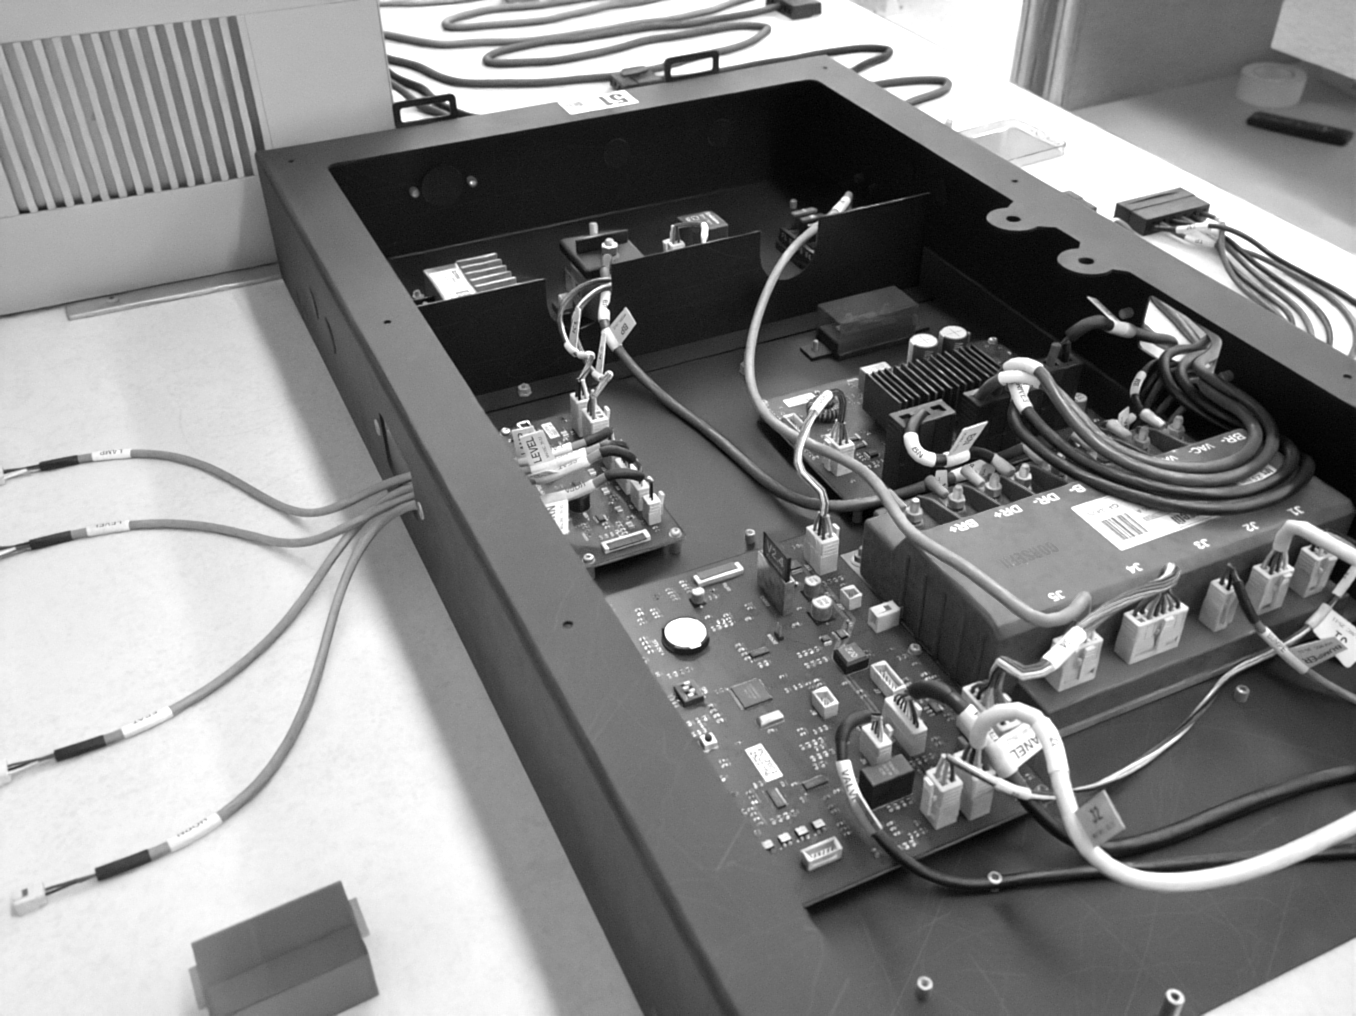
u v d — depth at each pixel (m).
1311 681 0.612
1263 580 0.606
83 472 0.755
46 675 0.624
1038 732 0.494
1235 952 0.498
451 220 0.969
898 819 0.534
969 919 0.510
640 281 0.818
